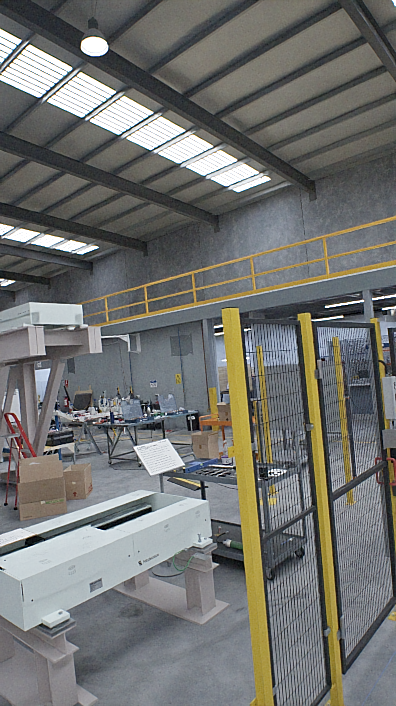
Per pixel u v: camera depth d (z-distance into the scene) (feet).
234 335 5.749
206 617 10.336
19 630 8.394
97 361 53.785
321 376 7.311
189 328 44.003
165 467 13.114
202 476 13.221
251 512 5.693
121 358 47.493
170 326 45.672
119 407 36.914
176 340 45.194
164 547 9.948
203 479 13.200
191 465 15.103
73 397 57.349
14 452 23.205
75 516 10.790
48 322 18.665
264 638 5.673
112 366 51.961
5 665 9.022
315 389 7.267
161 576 12.752
